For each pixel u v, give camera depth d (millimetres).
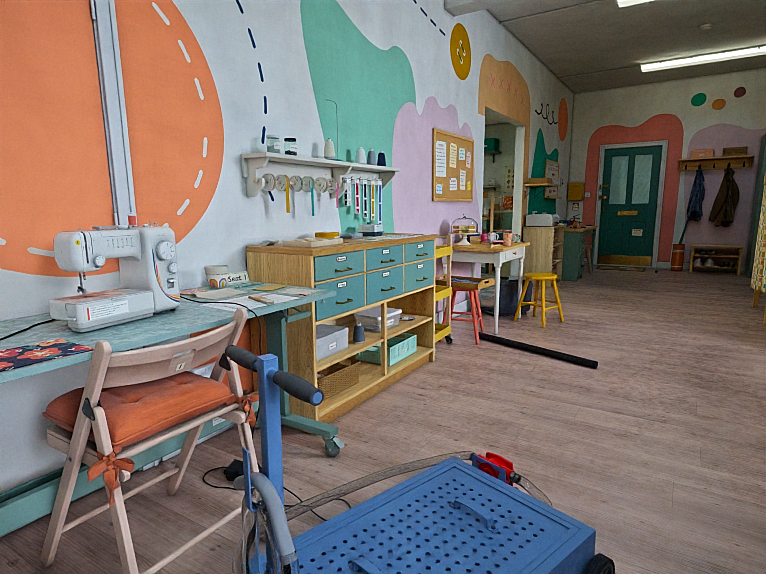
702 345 3745
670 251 8003
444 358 3462
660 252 8080
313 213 2652
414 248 3004
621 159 8206
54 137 1662
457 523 1397
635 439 2262
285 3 2509
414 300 3391
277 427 935
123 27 1825
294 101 2619
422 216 3998
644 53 6279
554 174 7649
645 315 4753
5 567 1505
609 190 8354
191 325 1449
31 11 1583
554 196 7795
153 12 1918
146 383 1498
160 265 1576
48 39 1627
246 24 2307
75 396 1404
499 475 1635
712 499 1810
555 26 5275
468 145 4667
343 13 2915
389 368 2960
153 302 1557
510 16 4978
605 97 8182
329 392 2511
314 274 2212
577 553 1300
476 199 4991
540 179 6274
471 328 4298
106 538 1622
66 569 1489
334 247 2292
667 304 5262
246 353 982
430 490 1558
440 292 3552
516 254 4257
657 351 3598
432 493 1542
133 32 1858
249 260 2386
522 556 1268
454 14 4134
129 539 1222
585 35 5571
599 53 6242
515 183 6381
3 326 1461
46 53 1625
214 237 2244
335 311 2360
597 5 4744
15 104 1563
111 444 1231
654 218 8059
